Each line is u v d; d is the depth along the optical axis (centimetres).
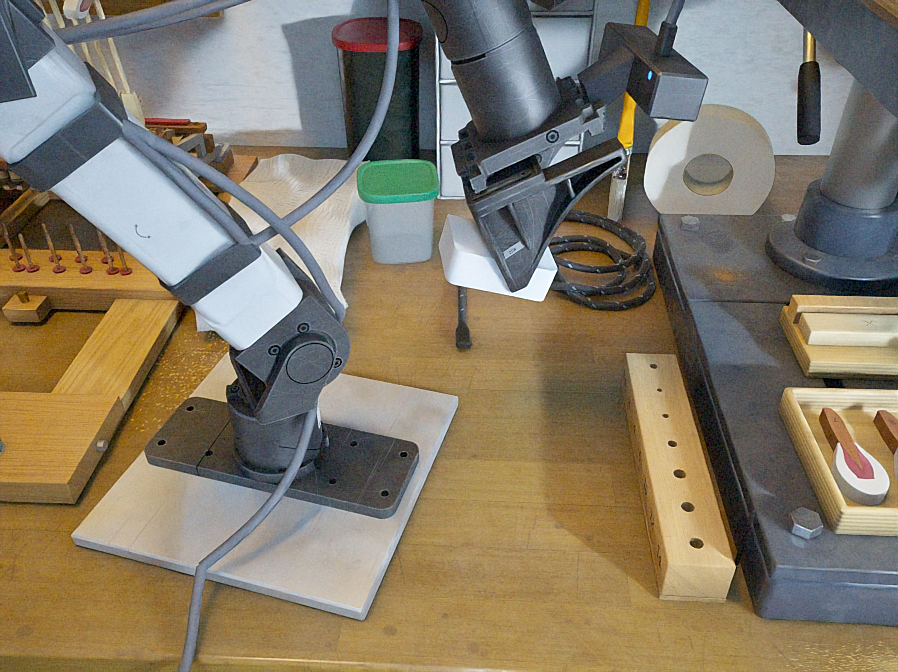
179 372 71.3
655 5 97.5
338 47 91.1
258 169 93.7
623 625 51.0
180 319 77.8
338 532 55.5
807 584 48.8
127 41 103.7
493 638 50.3
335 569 53.1
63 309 79.2
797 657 49.3
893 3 40.6
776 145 107.1
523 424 65.7
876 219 69.1
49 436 61.4
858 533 49.6
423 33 100.9
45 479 57.9
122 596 52.9
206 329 74.1
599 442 64.0
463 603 52.3
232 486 59.0
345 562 53.5
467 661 49.0
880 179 68.0
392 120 95.4
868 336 61.6
